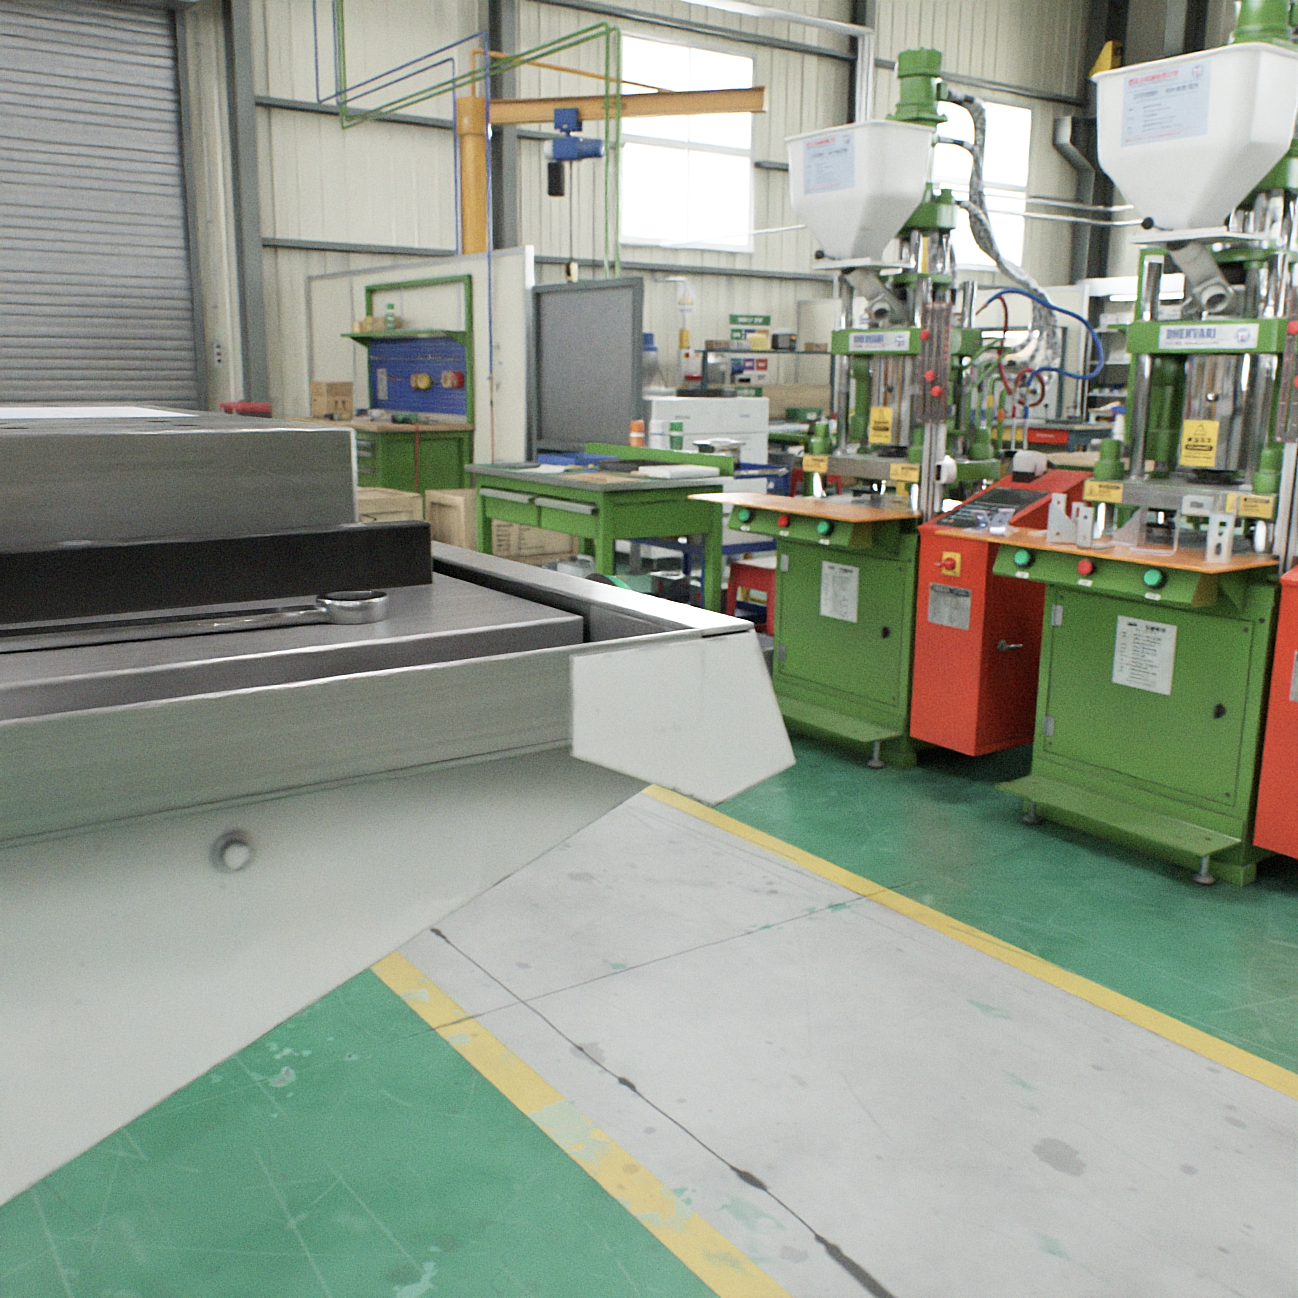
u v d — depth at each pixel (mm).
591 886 3133
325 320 11345
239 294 11212
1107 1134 2135
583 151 9341
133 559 583
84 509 586
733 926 2916
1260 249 3123
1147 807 3365
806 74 14356
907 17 15027
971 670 3810
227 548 606
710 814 3644
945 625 3874
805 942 2838
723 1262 1819
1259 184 3089
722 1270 1802
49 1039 438
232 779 420
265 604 610
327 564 636
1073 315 4229
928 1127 2149
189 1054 468
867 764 4123
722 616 549
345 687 437
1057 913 3004
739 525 4284
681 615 550
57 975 436
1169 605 3254
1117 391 17144
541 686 482
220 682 499
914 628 4003
